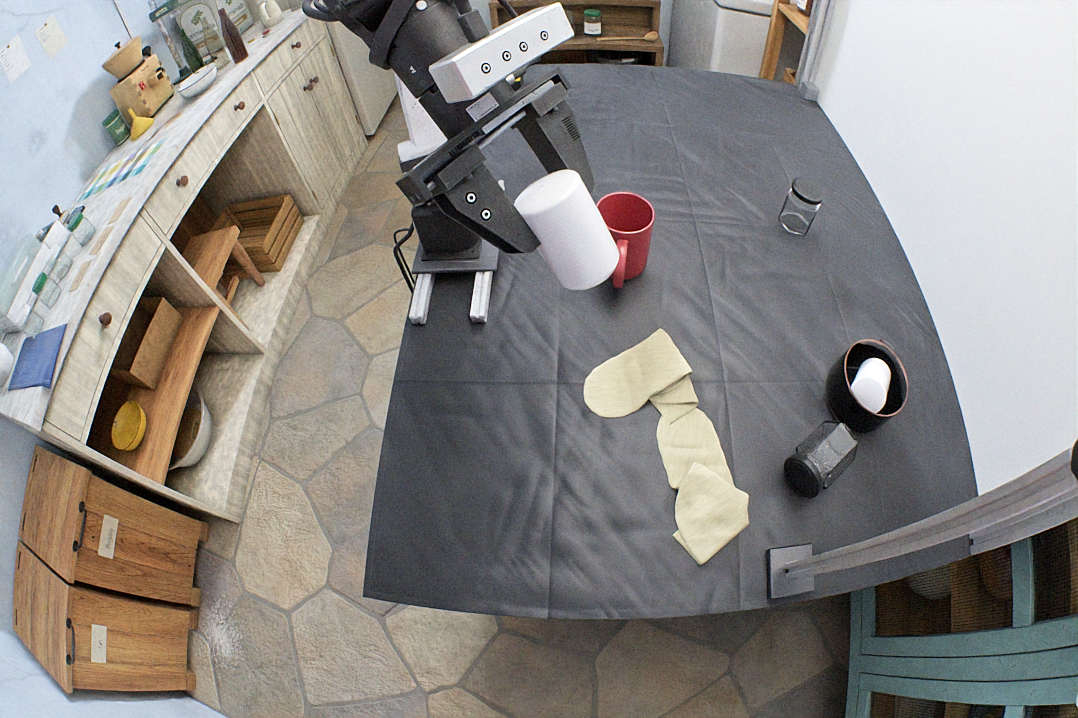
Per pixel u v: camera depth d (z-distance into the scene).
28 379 0.546
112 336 0.772
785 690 0.927
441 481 0.544
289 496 1.313
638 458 0.542
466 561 0.496
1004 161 0.361
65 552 0.627
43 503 0.688
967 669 0.373
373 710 0.984
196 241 1.380
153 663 0.819
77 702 0.454
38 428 0.517
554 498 0.526
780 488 0.505
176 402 1.040
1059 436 0.289
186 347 1.131
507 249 0.332
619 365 0.600
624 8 1.804
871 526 0.462
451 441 0.568
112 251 0.735
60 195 0.852
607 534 0.501
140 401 1.052
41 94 0.621
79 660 0.535
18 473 0.700
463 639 1.093
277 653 1.059
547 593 0.473
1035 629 0.260
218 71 1.137
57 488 0.712
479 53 0.203
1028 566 0.322
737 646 1.019
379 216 1.884
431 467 0.554
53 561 0.609
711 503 0.494
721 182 0.764
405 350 0.637
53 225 0.714
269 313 1.551
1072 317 0.271
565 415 0.575
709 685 0.975
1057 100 0.215
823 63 0.838
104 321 0.720
